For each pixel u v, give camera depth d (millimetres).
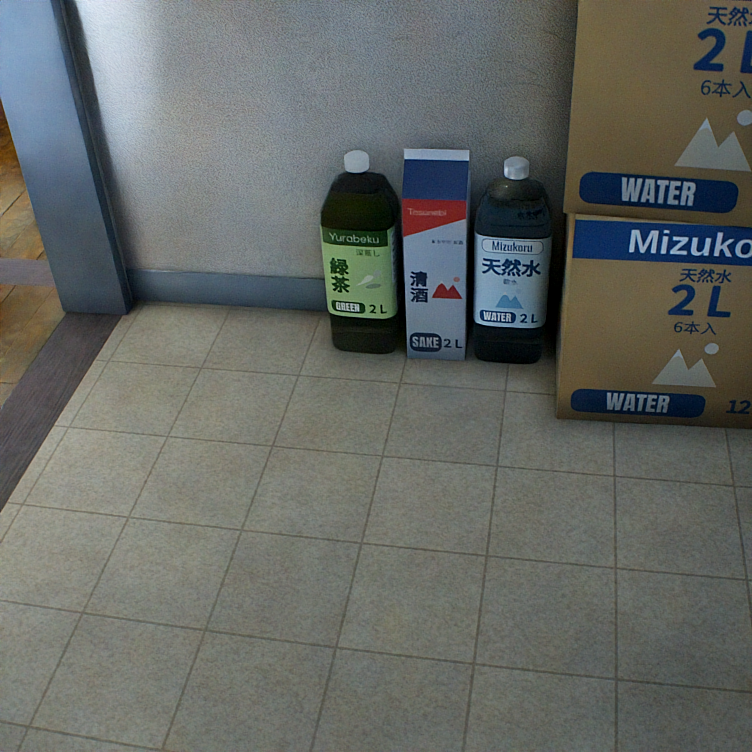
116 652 1046
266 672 1018
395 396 1360
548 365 1396
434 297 1348
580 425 1294
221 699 995
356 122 1313
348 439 1296
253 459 1275
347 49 1247
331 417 1332
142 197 1456
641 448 1253
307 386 1387
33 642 1060
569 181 1088
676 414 1271
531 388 1358
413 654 1027
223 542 1165
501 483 1218
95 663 1035
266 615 1077
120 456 1292
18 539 1182
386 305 1372
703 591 1069
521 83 1235
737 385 1225
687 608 1052
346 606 1082
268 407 1355
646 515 1163
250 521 1189
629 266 1135
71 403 1384
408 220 1274
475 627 1050
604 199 1093
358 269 1338
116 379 1422
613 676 992
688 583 1079
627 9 950
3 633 1071
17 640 1063
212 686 1007
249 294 1533
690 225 1088
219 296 1546
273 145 1359
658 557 1111
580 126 1043
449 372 1395
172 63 1303
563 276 1309
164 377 1420
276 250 1476
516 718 960
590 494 1195
